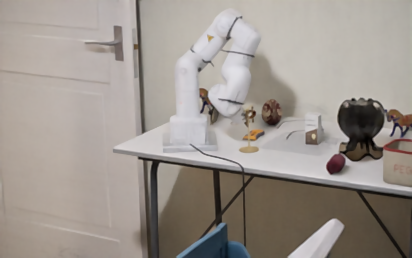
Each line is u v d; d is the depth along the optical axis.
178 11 4.259
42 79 4.495
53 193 4.610
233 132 3.924
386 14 3.832
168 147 3.708
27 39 4.478
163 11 4.294
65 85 4.437
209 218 4.427
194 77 3.706
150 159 3.798
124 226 4.442
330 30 3.956
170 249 4.565
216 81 4.251
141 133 4.327
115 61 4.262
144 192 4.392
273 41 4.083
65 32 4.370
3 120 4.671
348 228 4.119
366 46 3.900
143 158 3.812
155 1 4.301
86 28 4.306
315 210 4.171
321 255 2.681
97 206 4.496
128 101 4.275
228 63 3.658
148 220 4.585
